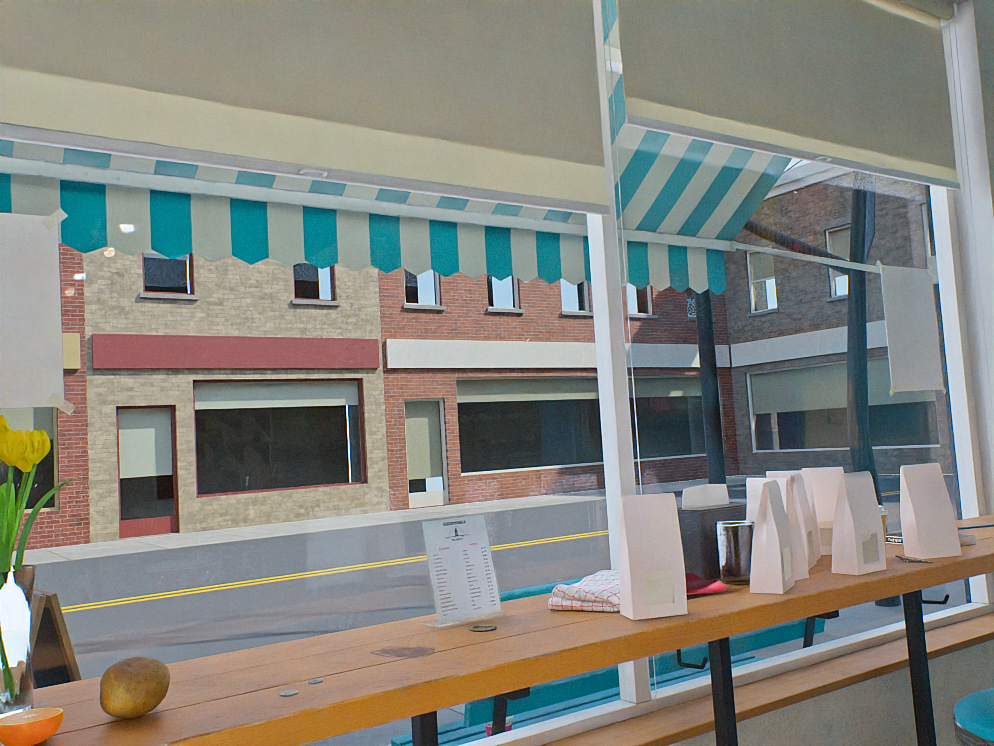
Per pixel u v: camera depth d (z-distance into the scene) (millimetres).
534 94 2114
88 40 1561
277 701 1167
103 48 1573
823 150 2735
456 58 1996
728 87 2513
